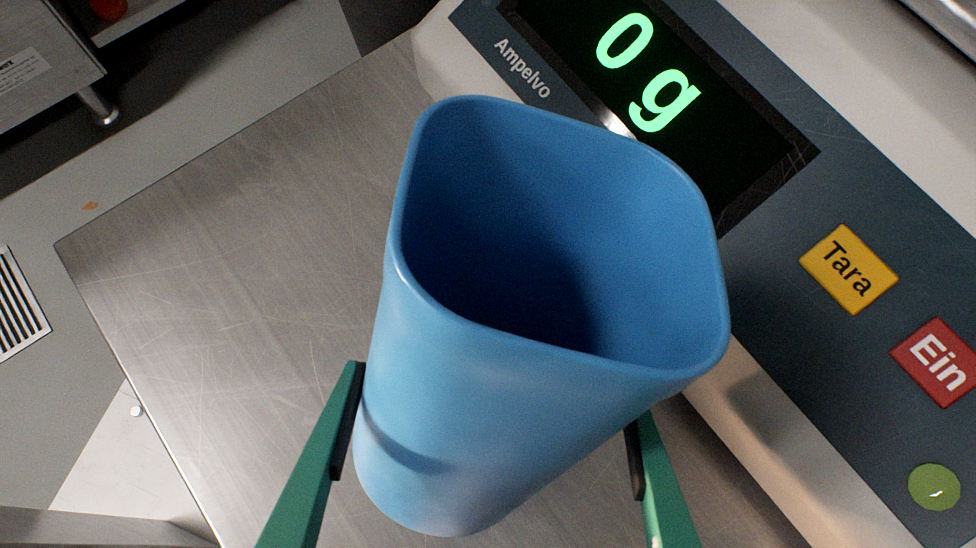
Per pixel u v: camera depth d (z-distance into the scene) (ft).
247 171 1.077
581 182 0.550
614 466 0.911
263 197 1.060
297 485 0.466
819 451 0.751
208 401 0.953
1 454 3.857
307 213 1.049
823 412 0.750
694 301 0.470
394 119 1.103
